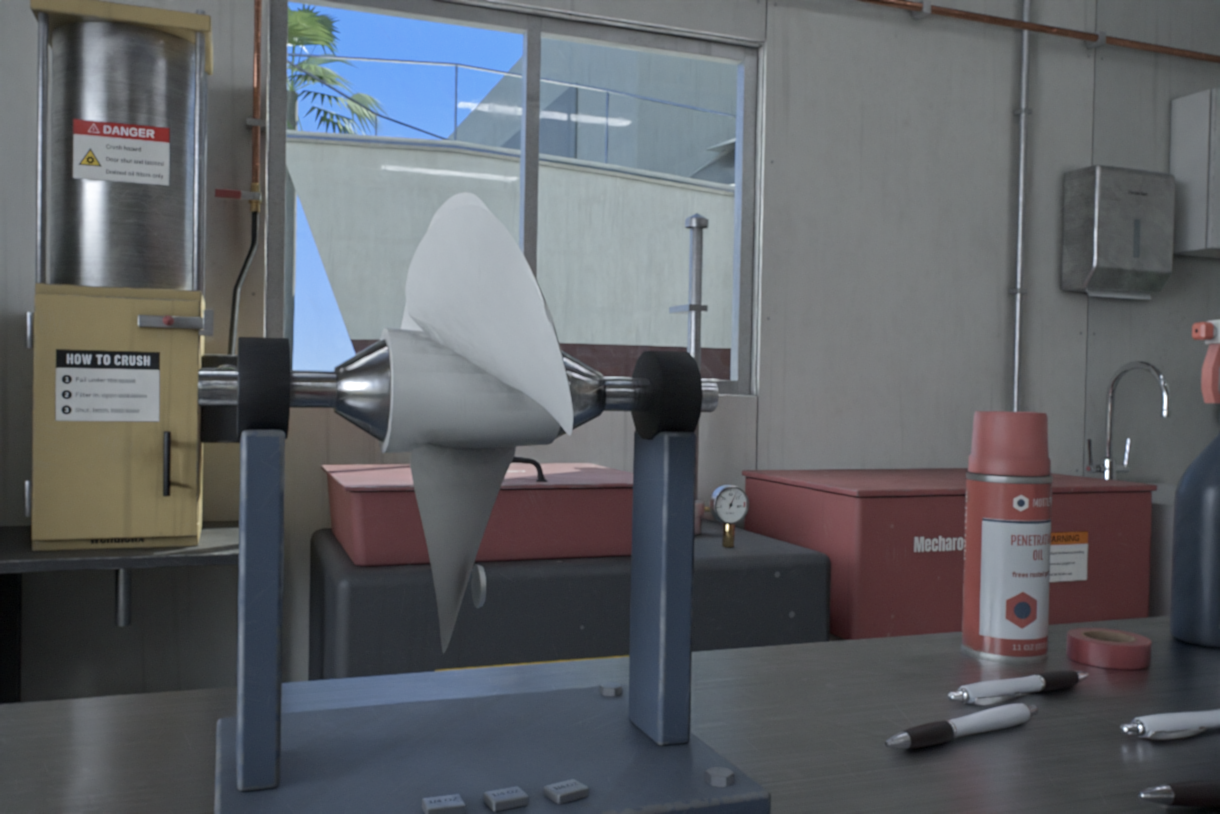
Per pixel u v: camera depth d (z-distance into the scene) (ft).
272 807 1.594
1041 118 9.716
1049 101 9.744
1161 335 10.292
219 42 7.232
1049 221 9.777
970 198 9.459
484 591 1.821
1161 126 10.227
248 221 7.325
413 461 1.701
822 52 8.892
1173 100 10.231
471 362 1.751
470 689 2.402
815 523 7.448
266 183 7.365
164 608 7.196
